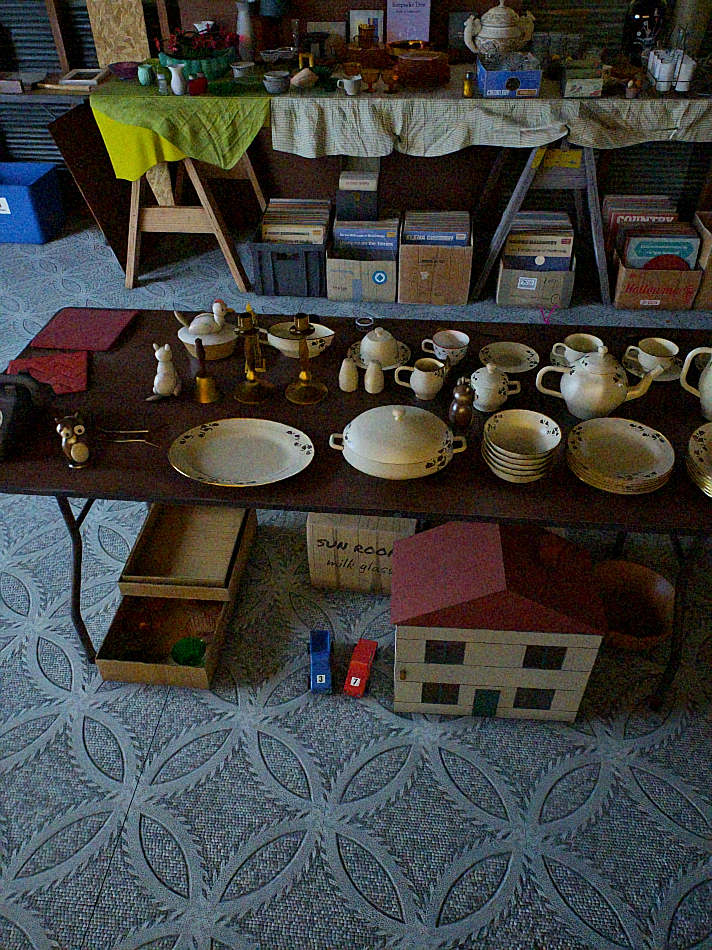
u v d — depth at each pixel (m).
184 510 2.298
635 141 3.117
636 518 1.331
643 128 3.107
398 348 1.795
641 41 3.470
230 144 3.288
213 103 3.209
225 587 2.007
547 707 1.848
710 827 1.620
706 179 4.098
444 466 1.403
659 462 1.380
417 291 3.537
